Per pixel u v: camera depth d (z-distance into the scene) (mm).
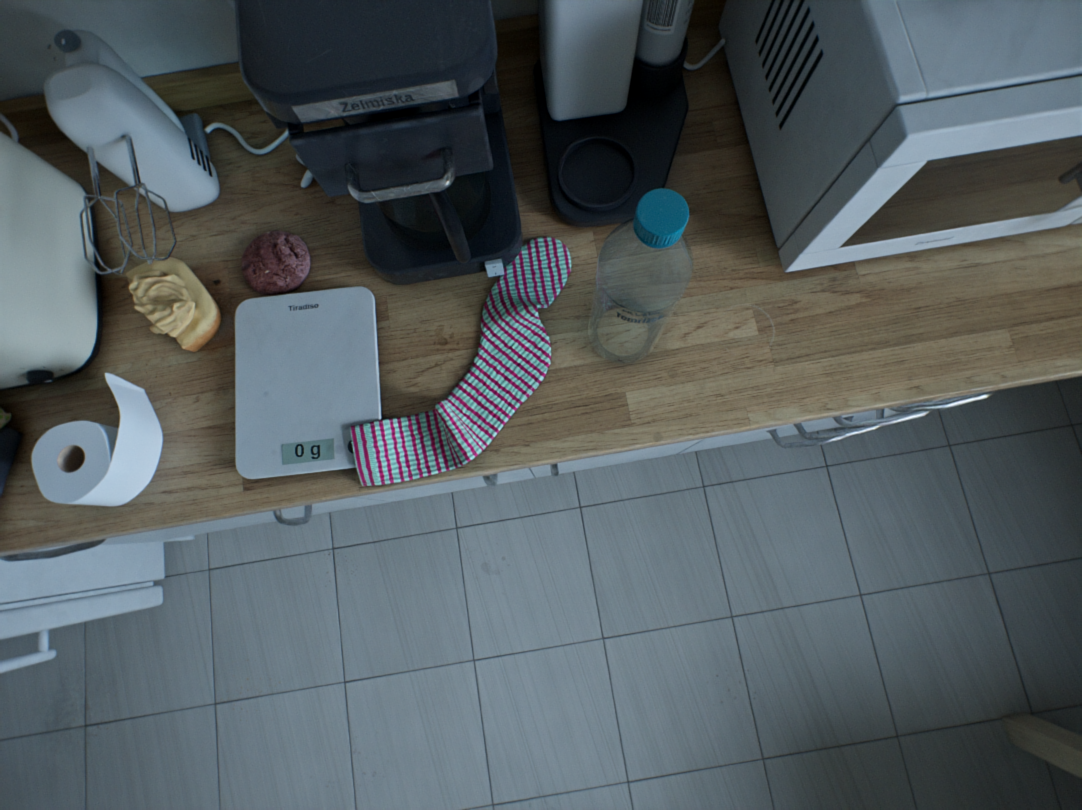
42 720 1482
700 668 1462
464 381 693
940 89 455
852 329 697
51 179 688
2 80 717
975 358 686
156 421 694
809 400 681
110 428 647
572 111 713
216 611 1523
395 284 725
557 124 736
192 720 1472
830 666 1454
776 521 1527
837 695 1441
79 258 701
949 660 1449
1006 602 1472
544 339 700
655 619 1488
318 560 1542
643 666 1467
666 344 700
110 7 650
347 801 1426
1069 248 709
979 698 1430
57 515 680
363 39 423
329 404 678
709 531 1527
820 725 1428
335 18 427
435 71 416
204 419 698
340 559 1540
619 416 684
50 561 1181
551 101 697
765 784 1406
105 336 722
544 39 630
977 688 1435
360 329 696
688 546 1521
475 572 1524
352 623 1507
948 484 1533
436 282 724
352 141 455
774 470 1554
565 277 717
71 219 702
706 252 722
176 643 1510
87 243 720
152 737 1467
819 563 1503
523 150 757
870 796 1395
